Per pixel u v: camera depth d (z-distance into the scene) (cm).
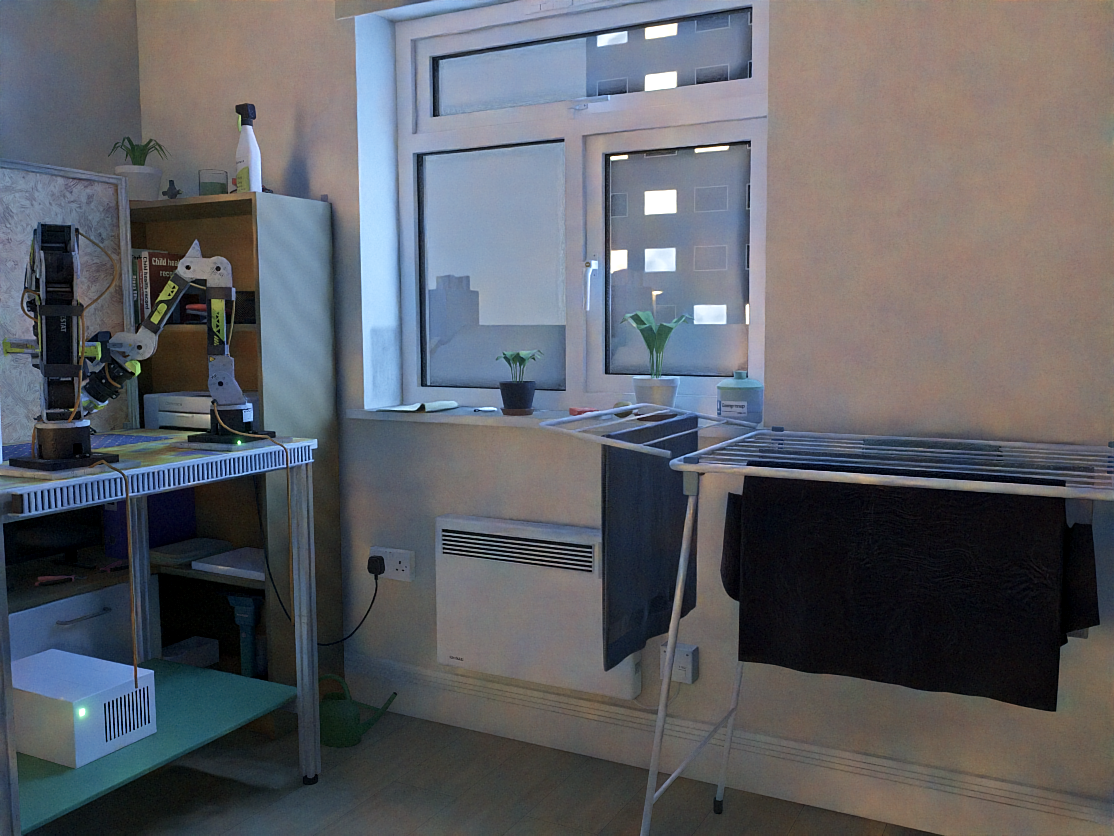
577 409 261.5
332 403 287.5
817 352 225.2
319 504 284.2
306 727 243.4
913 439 204.4
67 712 202.9
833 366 223.8
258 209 258.9
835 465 164.9
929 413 215.0
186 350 316.0
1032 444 194.1
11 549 266.3
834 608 163.5
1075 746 207.1
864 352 220.3
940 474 156.7
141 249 302.8
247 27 296.6
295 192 293.4
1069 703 206.9
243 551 297.6
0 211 232.1
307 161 290.2
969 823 216.7
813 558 164.0
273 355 265.7
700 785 243.7
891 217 215.2
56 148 295.2
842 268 221.0
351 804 235.0
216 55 303.5
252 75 297.3
